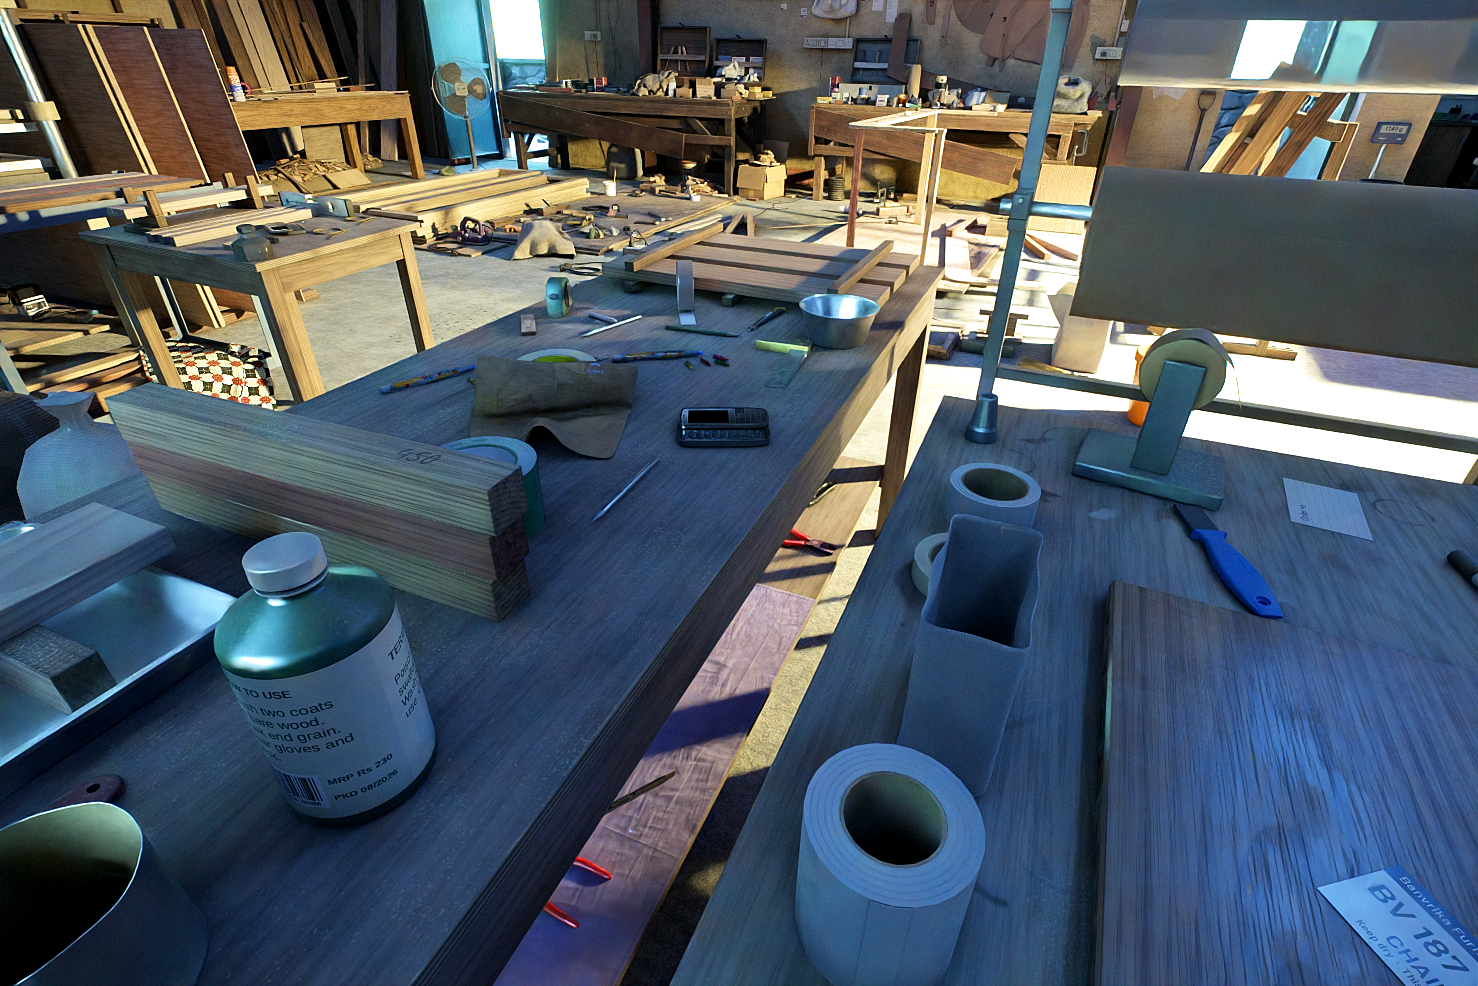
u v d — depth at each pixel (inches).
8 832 14.47
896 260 63.48
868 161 296.42
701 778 45.19
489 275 176.79
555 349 43.81
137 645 23.51
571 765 19.98
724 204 262.90
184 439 26.80
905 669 25.00
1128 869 17.93
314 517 26.23
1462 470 100.35
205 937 15.81
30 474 64.93
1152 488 35.16
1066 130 235.89
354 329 141.18
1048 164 240.66
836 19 276.80
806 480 38.94
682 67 298.20
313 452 24.41
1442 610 28.31
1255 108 156.52
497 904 18.70
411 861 17.53
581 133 289.82
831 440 42.36
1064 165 239.31
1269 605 27.71
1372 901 17.33
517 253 189.80
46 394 92.42
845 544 67.28
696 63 295.46
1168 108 250.66
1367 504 35.09
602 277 63.22
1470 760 20.97
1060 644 26.22
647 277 59.12
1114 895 17.36
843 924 15.11
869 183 300.32
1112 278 46.61
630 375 38.86
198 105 132.03
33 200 83.65
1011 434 40.89
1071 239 226.20
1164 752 21.00
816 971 16.69
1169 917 16.94
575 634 24.47
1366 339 42.91
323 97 258.80
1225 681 23.47
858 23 274.60
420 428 37.47
